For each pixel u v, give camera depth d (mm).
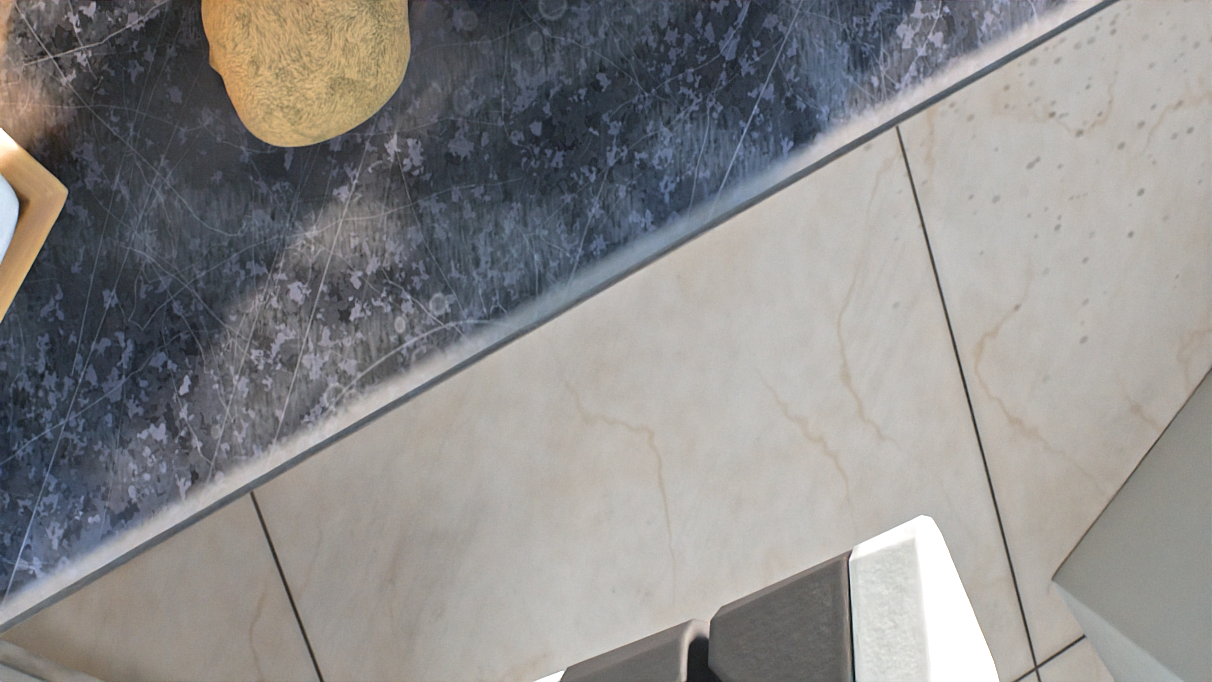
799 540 1369
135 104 389
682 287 1311
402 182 407
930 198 1351
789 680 89
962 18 436
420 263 411
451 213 411
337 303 408
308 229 403
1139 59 1379
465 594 1306
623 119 418
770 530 1361
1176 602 1278
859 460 1371
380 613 1292
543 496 1309
